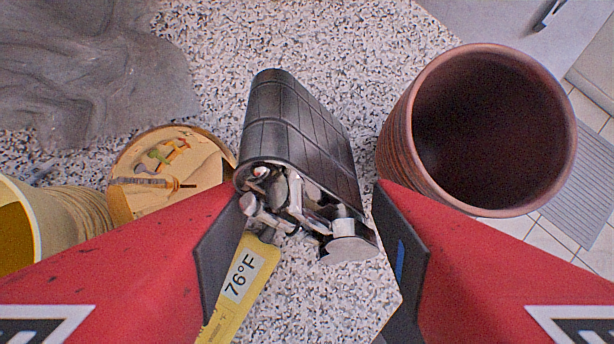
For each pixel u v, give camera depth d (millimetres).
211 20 224
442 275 54
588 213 1097
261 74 112
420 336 471
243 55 222
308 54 225
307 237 96
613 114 1155
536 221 1083
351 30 230
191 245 59
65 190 160
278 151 82
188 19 223
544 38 285
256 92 104
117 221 137
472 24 283
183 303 54
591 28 290
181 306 53
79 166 203
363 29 231
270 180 83
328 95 221
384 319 201
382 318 201
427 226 69
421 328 63
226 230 78
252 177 84
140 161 138
